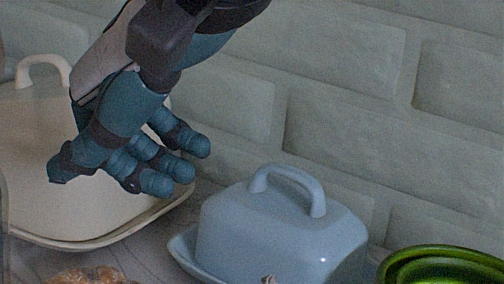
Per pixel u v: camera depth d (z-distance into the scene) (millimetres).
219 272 655
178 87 823
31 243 689
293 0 730
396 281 572
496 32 640
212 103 806
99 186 677
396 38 686
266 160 794
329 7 714
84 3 860
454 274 611
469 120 672
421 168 707
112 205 696
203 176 840
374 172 732
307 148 763
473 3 643
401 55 690
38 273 650
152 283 654
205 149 491
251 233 627
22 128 666
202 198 794
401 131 707
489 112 661
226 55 785
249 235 628
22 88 743
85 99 430
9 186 686
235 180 819
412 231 729
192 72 809
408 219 728
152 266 677
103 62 405
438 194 705
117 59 397
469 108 669
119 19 393
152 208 751
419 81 686
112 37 398
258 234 624
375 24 694
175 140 494
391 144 716
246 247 632
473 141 677
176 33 279
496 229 688
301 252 606
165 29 279
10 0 922
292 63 746
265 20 748
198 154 492
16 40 931
